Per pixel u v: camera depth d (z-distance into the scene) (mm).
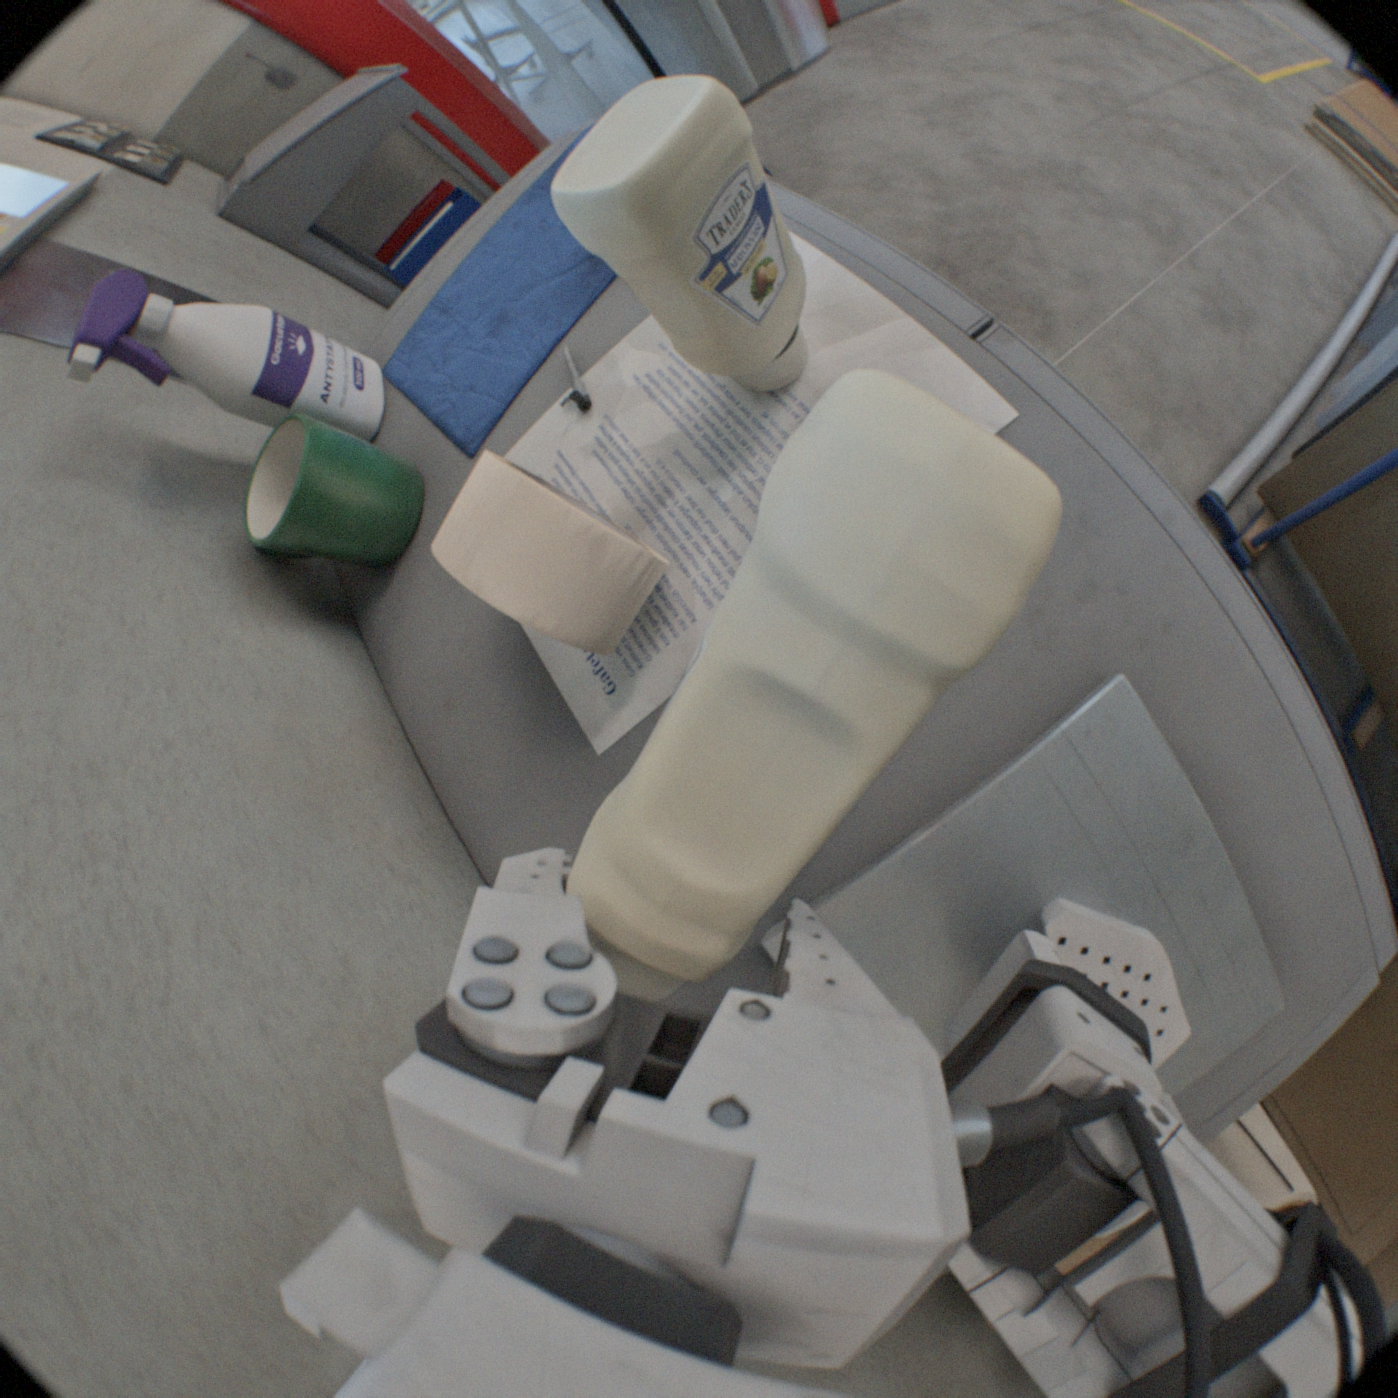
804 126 1231
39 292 150
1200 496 891
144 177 364
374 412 343
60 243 170
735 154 120
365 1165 147
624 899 100
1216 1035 148
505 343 304
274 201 625
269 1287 81
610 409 275
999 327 204
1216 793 170
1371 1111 328
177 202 441
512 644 298
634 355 270
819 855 237
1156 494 181
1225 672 168
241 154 706
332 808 254
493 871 305
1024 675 204
